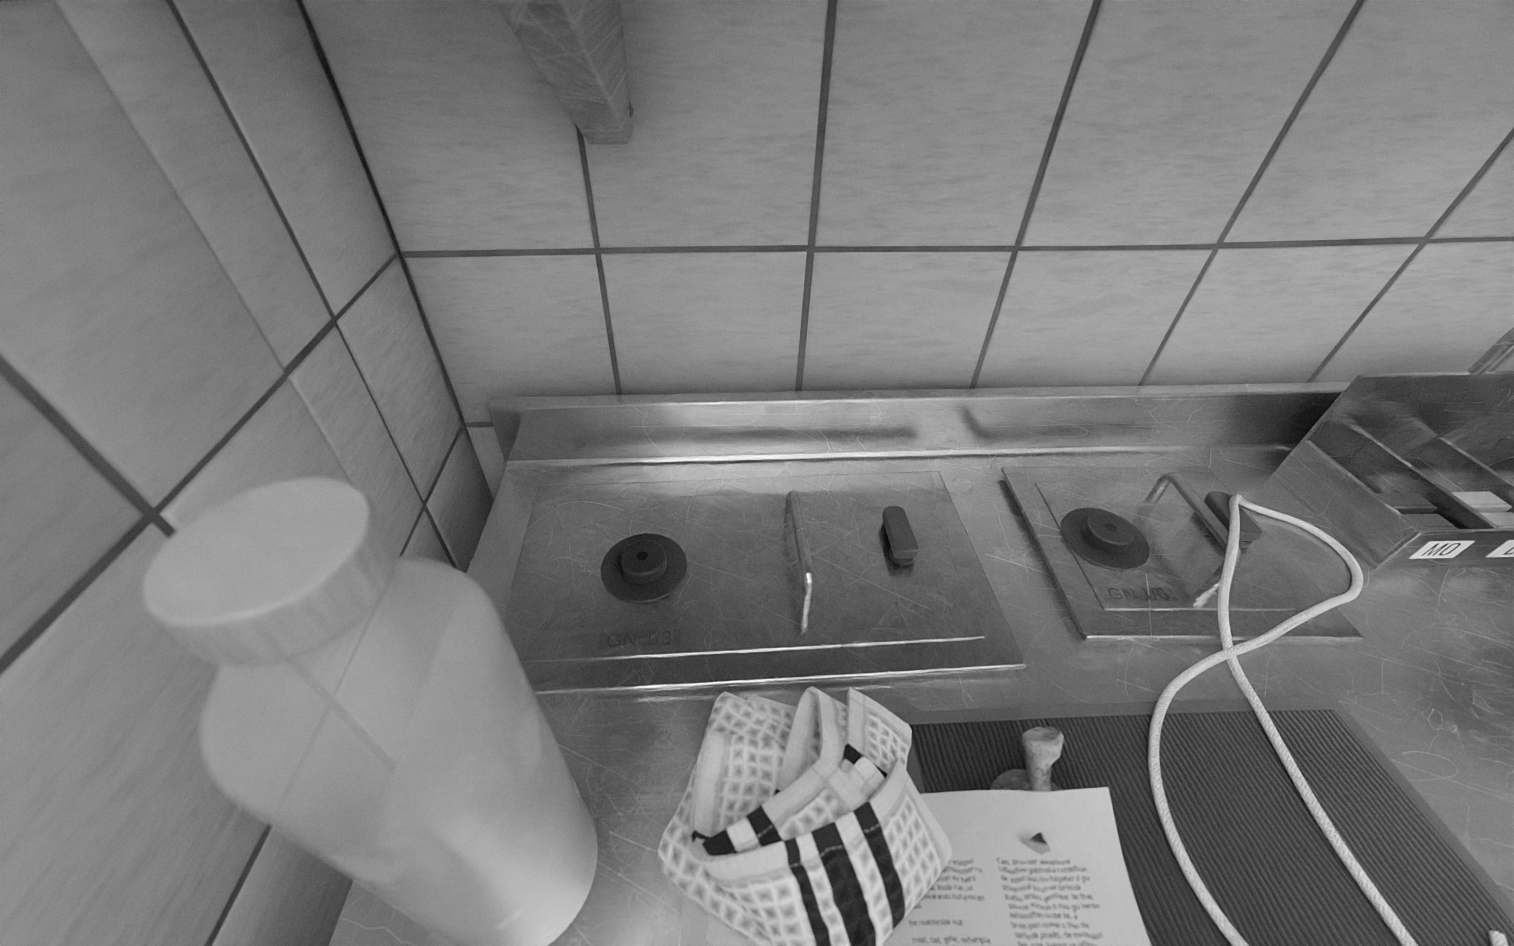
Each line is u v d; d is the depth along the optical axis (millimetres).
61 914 202
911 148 387
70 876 204
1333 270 459
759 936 259
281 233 304
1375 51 365
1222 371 518
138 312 229
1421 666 376
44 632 198
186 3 257
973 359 499
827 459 513
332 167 346
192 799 248
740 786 290
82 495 208
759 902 247
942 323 475
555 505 458
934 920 273
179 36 252
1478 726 349
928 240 429
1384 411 459
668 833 283
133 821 225
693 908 278
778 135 378
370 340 379
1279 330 492
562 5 196
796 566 415
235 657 122
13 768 189
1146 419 504
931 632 377
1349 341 503
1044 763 282
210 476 258
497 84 352
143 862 228
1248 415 506
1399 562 426
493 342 468
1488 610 407
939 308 466
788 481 480
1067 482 480
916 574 410
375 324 385
